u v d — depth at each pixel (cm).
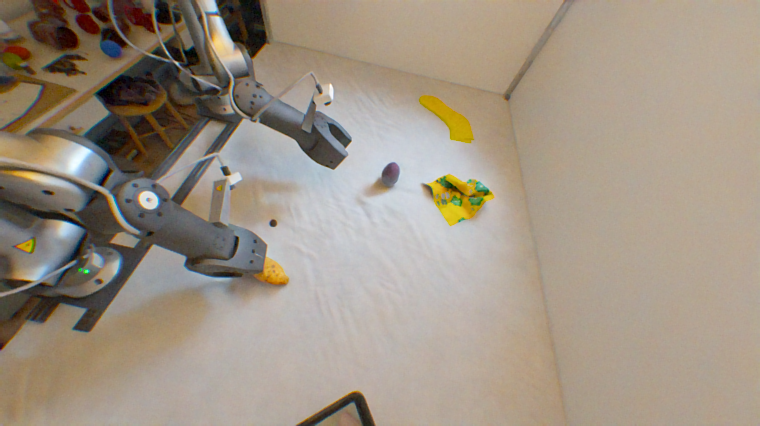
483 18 91.6
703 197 38.8
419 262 65.7
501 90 111.9
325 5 97.5
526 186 84.0
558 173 70.7
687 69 45.0
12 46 106.5
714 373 33.6
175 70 208.3
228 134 78.4
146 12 140.4
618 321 46.7
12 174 22.3
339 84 101.6
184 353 49.4
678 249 40.4
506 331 59.4
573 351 54.2
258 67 100.6
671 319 39.3
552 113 79.3
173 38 142.8
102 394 44.8
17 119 90.7
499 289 64.7
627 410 42.2
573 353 54.1
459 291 63.0
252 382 48.4
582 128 65.8
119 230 31.6
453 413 49.9
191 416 44.8
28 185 23.0
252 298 56.1
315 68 105.3
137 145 164.5
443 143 91.1
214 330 52.0
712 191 38.0
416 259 66.1
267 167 75.5
